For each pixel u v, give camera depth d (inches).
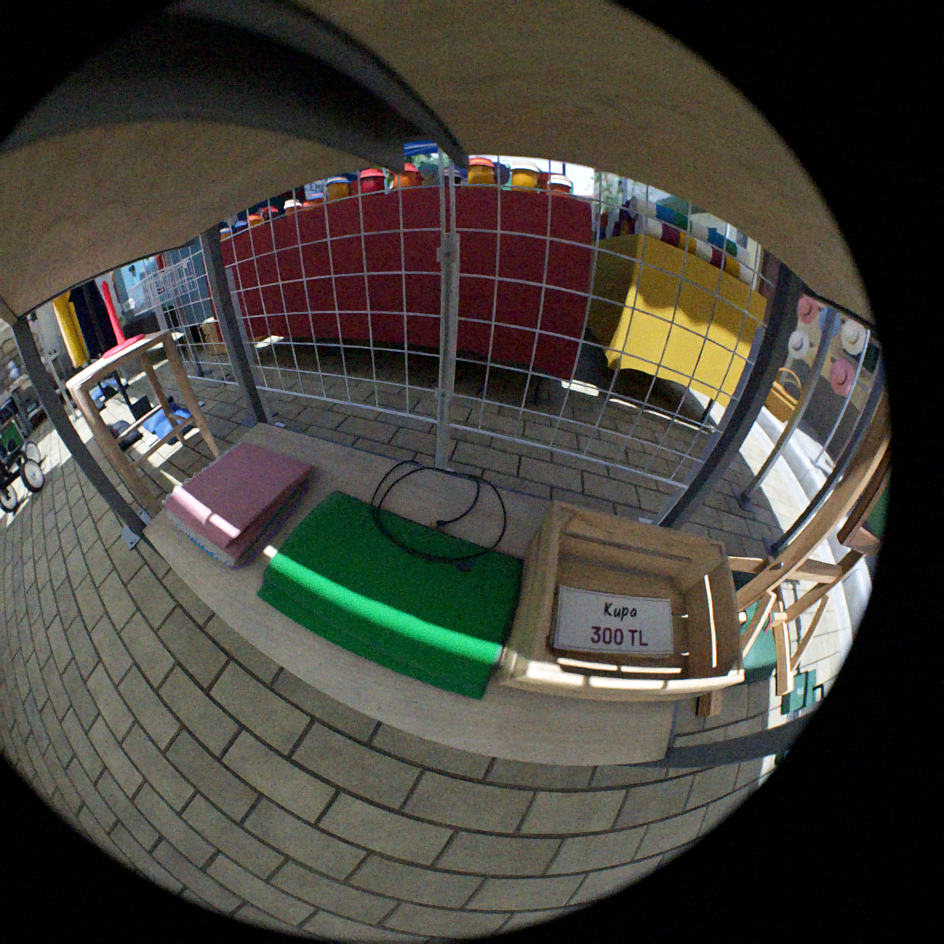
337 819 6.10
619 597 10.10
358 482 19.55
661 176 2.68
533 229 22.61
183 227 8.85
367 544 14.52
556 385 44.58
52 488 28.49
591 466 28.54
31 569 14.53
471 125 3.66
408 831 5.45
